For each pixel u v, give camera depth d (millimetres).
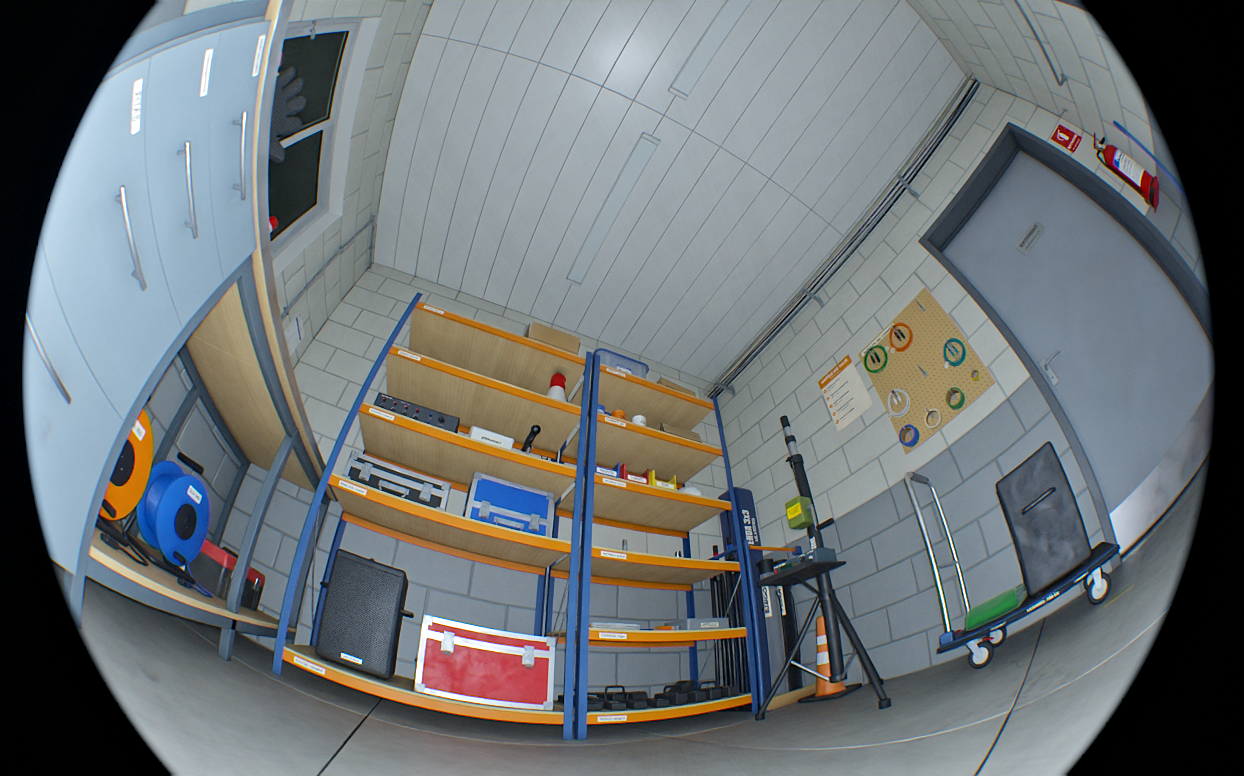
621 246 2550
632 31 1483
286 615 743
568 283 2774
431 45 1432
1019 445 969
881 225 2063
